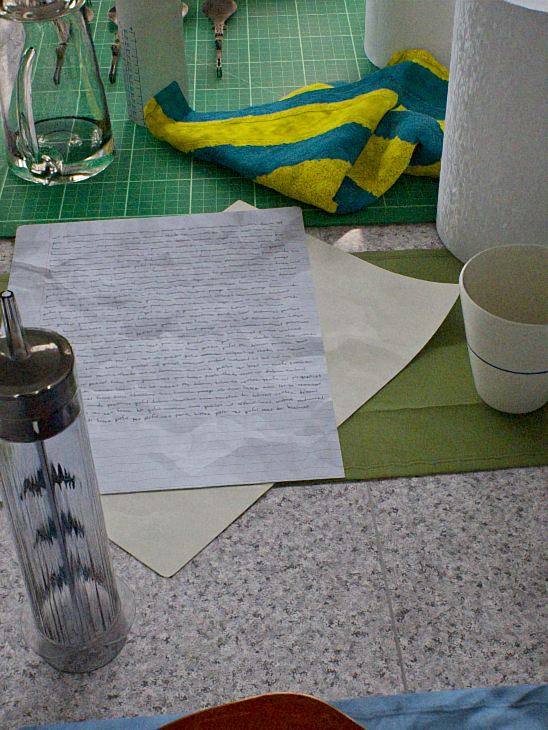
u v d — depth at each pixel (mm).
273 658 568
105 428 692
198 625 584
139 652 573
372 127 889
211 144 912
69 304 786
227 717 483
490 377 670
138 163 923
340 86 993
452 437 682
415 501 645
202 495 650
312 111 921
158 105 945
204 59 1061
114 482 658
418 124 864
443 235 828
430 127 866
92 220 862
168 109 953
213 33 1103
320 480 658
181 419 697
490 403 691
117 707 549
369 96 908
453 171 785
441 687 554
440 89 964
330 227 854
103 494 652
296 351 742
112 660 569
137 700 552
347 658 568
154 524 635
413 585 601
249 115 947
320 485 656
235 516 638
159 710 547
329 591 599
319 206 855
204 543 624
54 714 547
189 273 810
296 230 846
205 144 914
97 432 690
